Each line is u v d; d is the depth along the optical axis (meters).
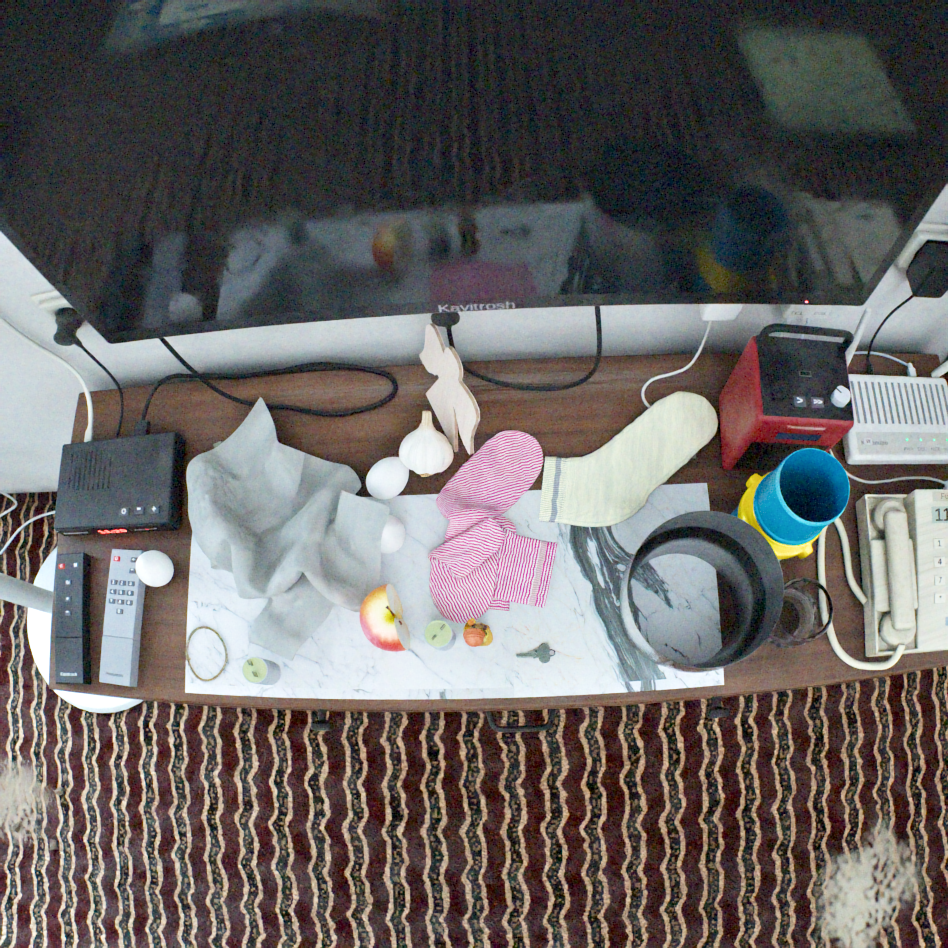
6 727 1.326
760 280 0.600
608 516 0.841
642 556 0.758
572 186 0.491
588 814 1.218
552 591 0.829
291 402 0.927
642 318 0.878
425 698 0.802
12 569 1.438
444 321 0.786
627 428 0.874
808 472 0.703
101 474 0.878
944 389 0.836
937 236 0.660
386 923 1.175
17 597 1.082
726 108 0.409
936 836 1.132
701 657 0.793
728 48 0.361
